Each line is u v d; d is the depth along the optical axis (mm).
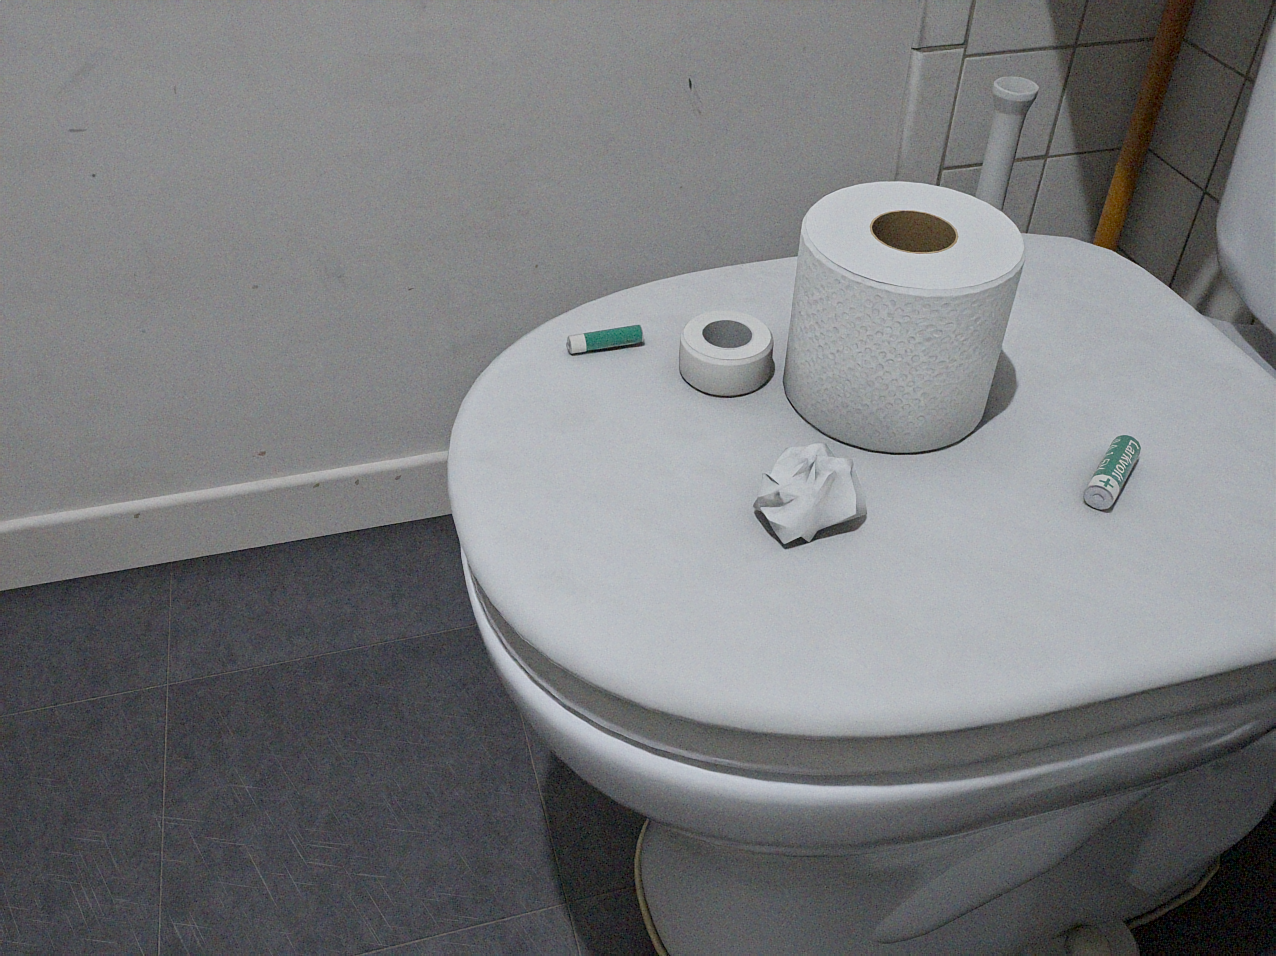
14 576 1145
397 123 970
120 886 918
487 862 941
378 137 973
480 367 1148
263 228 996
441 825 965
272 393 1103
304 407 1122
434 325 1103
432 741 1028
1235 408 649
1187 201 1139
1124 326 708
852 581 543
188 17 874
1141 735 552
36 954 876
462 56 949
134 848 944
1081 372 671
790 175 1105
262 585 1165
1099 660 513
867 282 554
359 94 946
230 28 887
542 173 1034
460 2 921
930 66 1063
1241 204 769
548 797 987
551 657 522
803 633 519
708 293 729
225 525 1175
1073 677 507
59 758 1007
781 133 1074
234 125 934
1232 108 1063
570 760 575
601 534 563
